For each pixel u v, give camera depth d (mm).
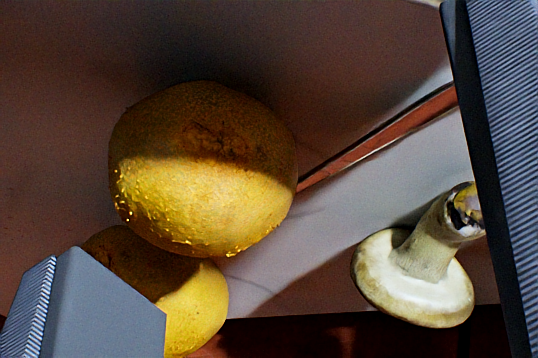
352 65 291
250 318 510
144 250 376
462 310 357
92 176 370
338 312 456
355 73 295
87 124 338
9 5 286
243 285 441
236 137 276
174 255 380
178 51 296
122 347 78
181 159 276
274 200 287
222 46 291
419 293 355
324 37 282
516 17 61
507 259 51
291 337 496
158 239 296
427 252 348
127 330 79
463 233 331
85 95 322
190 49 294
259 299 453
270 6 273
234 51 292
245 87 308
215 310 390
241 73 301
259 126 282
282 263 417
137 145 281
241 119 280
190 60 299
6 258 446
